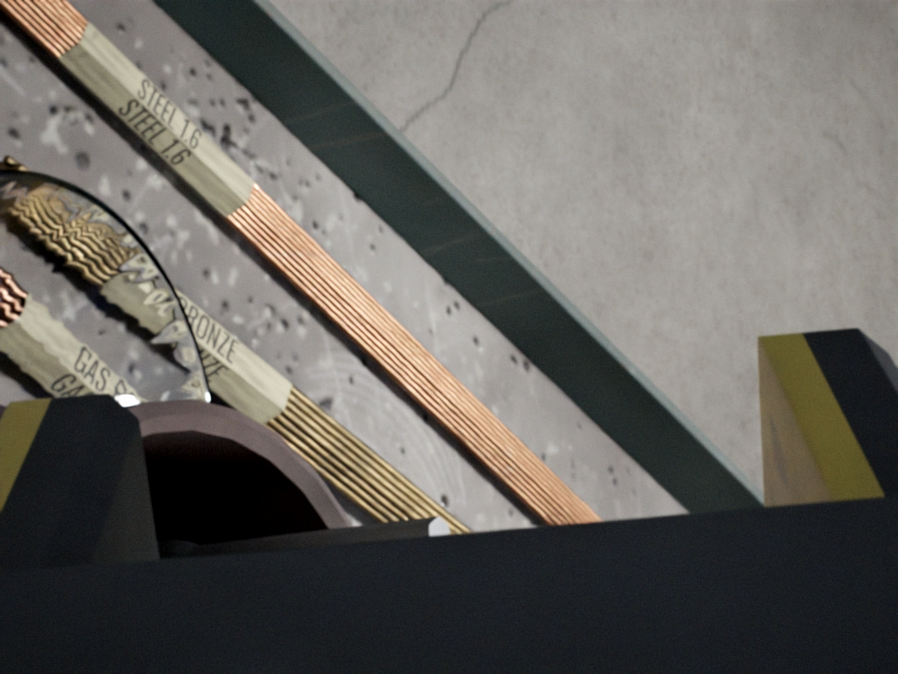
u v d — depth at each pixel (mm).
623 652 113
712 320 2390
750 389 2424
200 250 729
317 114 753
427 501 768
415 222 788
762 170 2491
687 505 892
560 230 2229
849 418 167
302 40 728
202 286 728
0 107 679
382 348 769
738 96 2476
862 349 181
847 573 117
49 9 680
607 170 2294
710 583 118
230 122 746
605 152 2296
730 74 2471
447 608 118
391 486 756
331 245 772
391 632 116
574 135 2263
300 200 764
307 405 734
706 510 891
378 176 772
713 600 116
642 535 122
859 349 181
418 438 791
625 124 2325
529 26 2234
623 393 840
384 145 758
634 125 2336
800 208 2536
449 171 2123
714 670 111
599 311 2257
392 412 783
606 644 114
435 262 804
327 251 770
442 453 799
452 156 2128
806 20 2592
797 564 119
